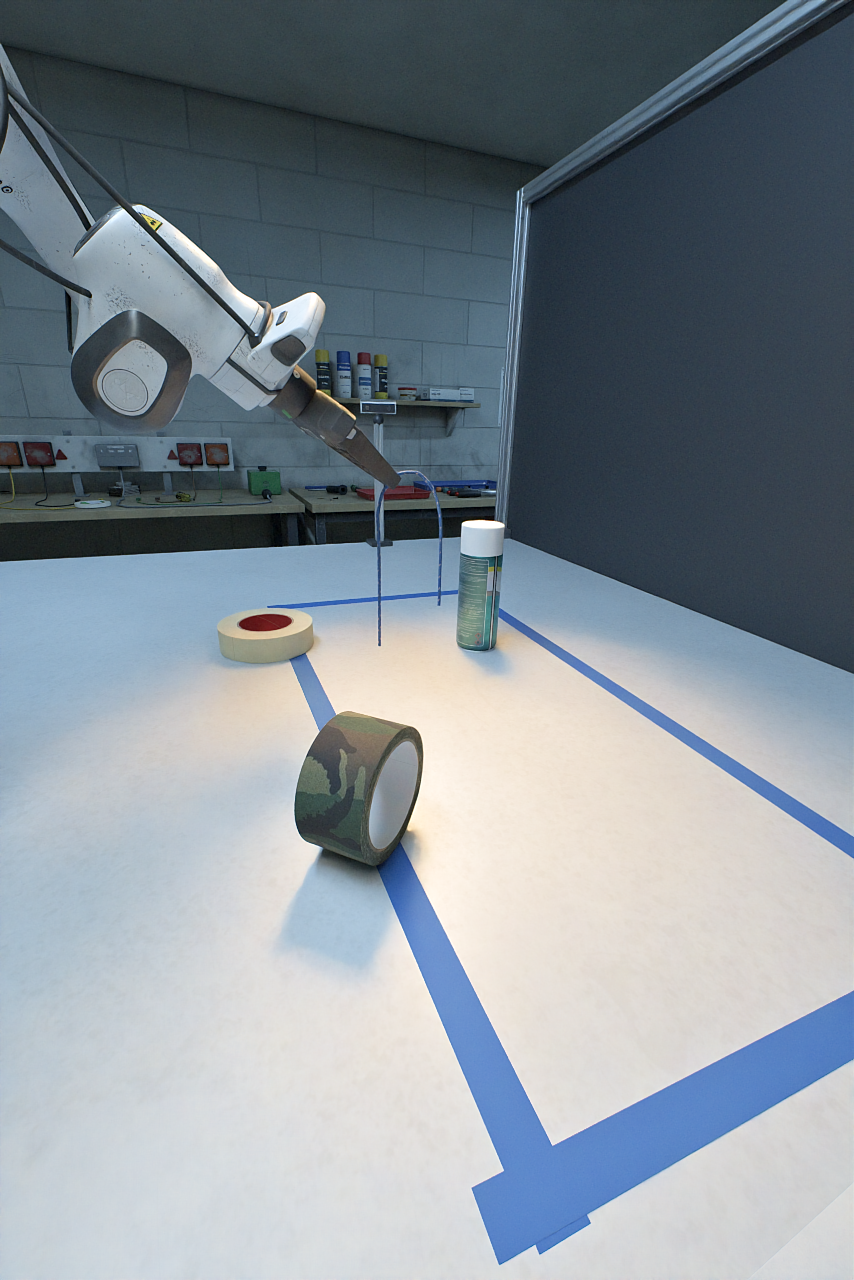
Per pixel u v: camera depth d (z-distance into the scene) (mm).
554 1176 250
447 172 2539
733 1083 288
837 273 741
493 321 2858
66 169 2060
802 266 782
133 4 1691
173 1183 245
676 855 440
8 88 376
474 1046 302
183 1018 312
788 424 826
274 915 378
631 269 1079
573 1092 282
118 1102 273
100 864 417
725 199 879
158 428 540
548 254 1316
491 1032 309
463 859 431
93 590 1060
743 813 491
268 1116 269
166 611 957
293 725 612
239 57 1928
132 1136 261
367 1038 304
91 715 622
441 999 326
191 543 2684
